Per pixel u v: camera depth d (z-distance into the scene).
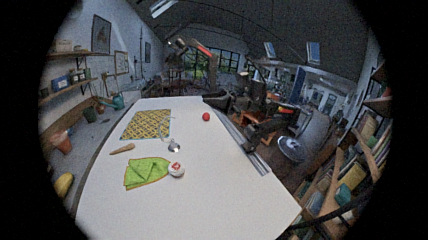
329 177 0.402
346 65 1.283
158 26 2.175
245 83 0.266
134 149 0.356
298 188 0.791
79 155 0.158
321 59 2.331
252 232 0.138
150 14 1.367
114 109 0.604
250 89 0.297
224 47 5.993
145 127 0.515
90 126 0.348
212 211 0.208
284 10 1.761
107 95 0.819
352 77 1.224
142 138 0.431
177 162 0.313
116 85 1.026
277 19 2.519
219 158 0.417
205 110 0.846
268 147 1.692
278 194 0.250
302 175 1.034
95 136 0.308
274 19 2.612
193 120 0.678
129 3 0.599
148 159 0.334
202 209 0.210
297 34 2.570
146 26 1.680
